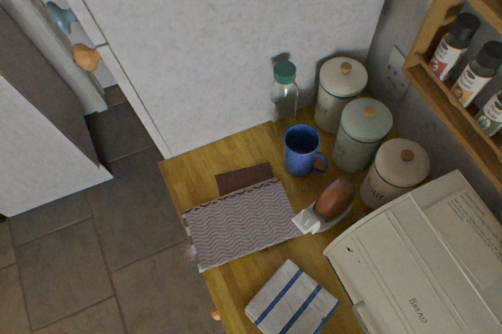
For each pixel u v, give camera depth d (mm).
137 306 1456
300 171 660
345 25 598
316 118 730
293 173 673
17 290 1460
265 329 566
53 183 1465
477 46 483
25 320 1414
